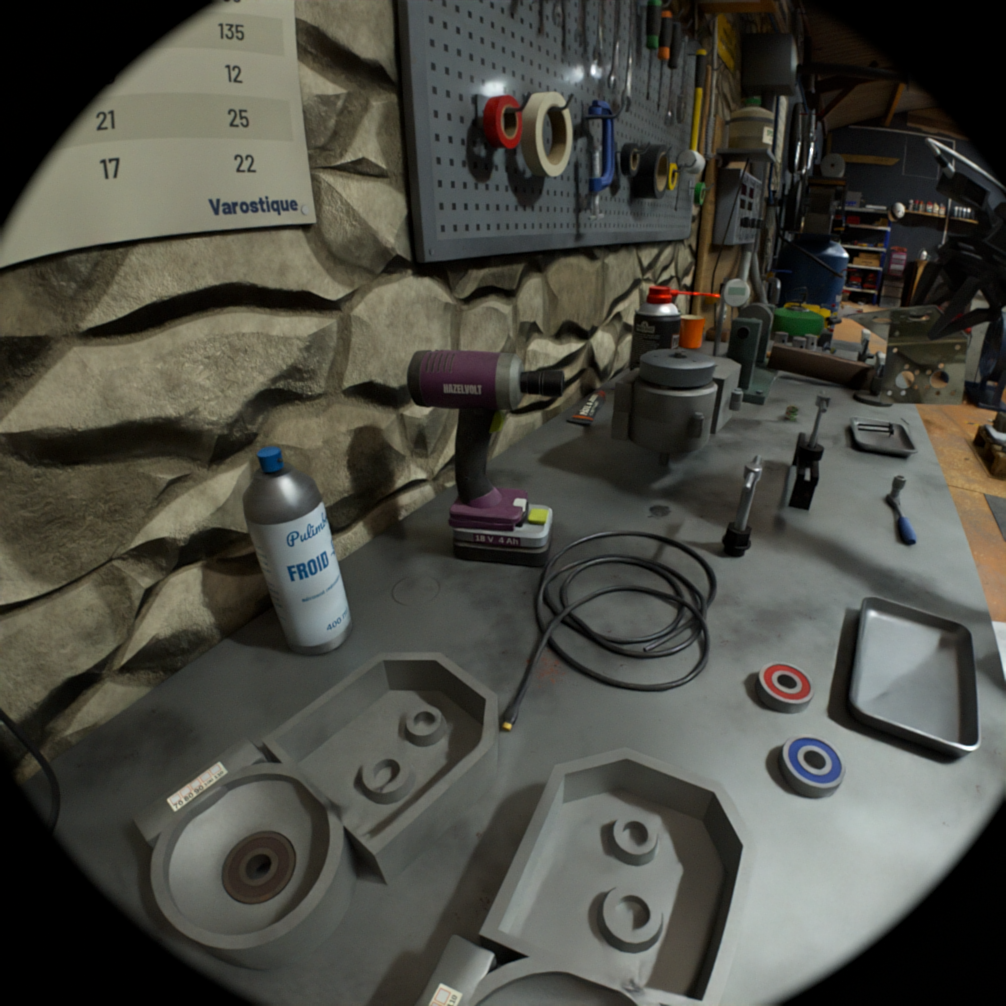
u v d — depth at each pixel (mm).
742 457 837
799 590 533
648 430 713
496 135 575
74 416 333
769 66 1748
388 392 613
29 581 325
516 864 265
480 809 337
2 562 305
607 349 1207
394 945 260
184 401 404
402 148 532
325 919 253
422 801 299
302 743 358
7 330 278
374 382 589
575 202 859
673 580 547
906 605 501
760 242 3145
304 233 461
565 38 704
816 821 314
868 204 8598
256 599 515
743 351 1064
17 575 316
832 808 321
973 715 356
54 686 351
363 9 432
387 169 523
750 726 388
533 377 500
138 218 330
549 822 302
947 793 315
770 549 602
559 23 636
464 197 612
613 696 421
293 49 386
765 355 1299
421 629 496
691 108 1296
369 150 496
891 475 769
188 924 224
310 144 437
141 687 420
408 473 681
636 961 245
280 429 495
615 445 891
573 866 295
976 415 3607
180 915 228
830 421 984
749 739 377
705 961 239
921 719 374
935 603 500
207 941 217
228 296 414
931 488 728
